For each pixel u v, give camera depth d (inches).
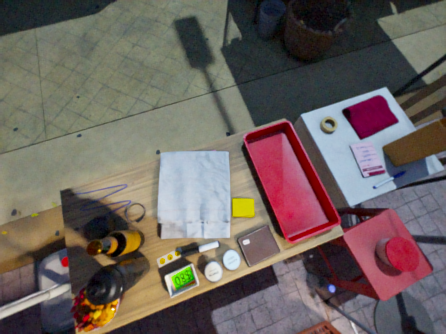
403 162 27.03
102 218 22.96
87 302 19.20
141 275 20.34
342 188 27.47
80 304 19.46
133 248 21.65
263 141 28.71
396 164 28.05
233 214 25.22
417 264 30.83
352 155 28.97
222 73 66.19
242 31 71.95
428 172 28.32
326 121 30.62
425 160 28.87
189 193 26.00
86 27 71.65
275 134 29.07
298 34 59.25
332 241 38.37
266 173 27.26
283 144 28.60
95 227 22.27
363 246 34.23
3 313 28.52
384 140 29.76
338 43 70.76
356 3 77.04
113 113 61.13
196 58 67.97
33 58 67.15
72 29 71.28
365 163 28.29
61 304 41.69
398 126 30.51
